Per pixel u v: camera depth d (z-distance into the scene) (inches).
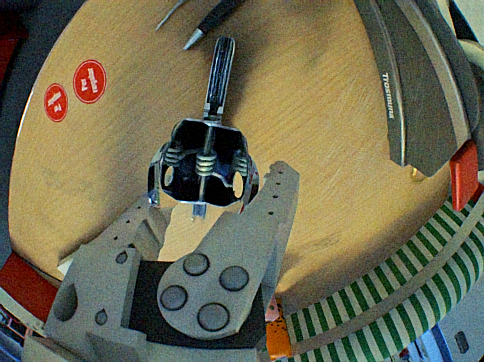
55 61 3.81
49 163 5.38
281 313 9.68
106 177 5.86
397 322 5.31
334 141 5.87
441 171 7.26
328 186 6.69
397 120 4.66
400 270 7.55
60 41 3.54
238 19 4.10
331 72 4.84
